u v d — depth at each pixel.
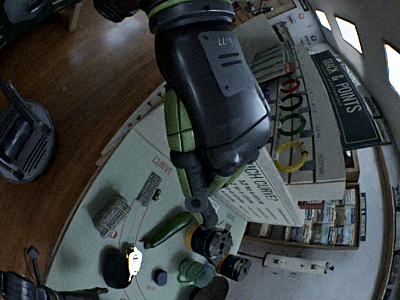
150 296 0.382
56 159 0.824
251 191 0.490
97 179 0.366
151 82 1.484
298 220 0.558
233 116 0.085
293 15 3.941
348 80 0.492
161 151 0.519
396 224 0.606
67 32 0.838
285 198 0.443
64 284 0.212
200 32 0.071
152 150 0.501
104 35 1.121
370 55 1.198
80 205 0.320
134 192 0.437
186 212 0.514
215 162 0.091
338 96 0.500
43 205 0.694
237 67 0.086
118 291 0.317
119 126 1.217
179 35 0.071
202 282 0.445
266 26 0.939
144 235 0.431
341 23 1.708
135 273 0.346
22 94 0.612
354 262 0.871
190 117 0.087
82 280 0.257
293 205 0.471
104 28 1.113
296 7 3.639
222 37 0.077
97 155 1.060
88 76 1.033
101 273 0.305
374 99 1.680
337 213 1.389
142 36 1.439
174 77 0.080
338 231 1.232
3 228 0.373
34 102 0.568
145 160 0.478
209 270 0.472
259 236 1.759
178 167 0.103
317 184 0.349
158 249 0.453
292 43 4.914
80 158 0.961
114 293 0.306
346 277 0.822
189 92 0.081
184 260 0.504
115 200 0.349
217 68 0.078
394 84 0.795
